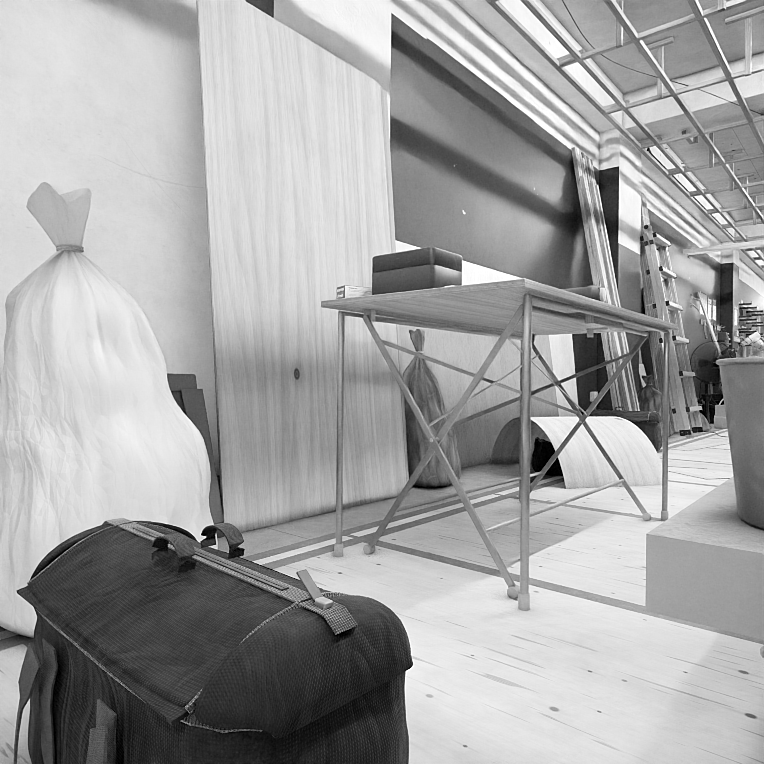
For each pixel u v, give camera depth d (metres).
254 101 2.065
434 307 1.561
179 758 0.464
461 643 1.090
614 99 4.512
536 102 4.332
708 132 5.083
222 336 1.867
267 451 1.957
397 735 0.549
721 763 0.755
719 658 1.044
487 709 0.873
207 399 2.231
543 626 1.170
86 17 1.880
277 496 1.970
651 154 5.834
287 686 0.464
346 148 2.419
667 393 2.078
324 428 2.167
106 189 1.933
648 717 0.857
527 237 4.240
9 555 1.079
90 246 1.896
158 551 0.682
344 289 1.546
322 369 2.189
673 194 7.016
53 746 0.636
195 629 0.543
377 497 2.352
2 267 1.706
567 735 0.811
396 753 0.546
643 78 4.967
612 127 5.191
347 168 2.411
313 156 2.265
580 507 2.281
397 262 1.471
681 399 5.396
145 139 2.034
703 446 4.518
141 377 1.151
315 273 2.211
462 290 1.300
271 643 0.485
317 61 2.336
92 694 0.594
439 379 3.203
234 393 1.880
